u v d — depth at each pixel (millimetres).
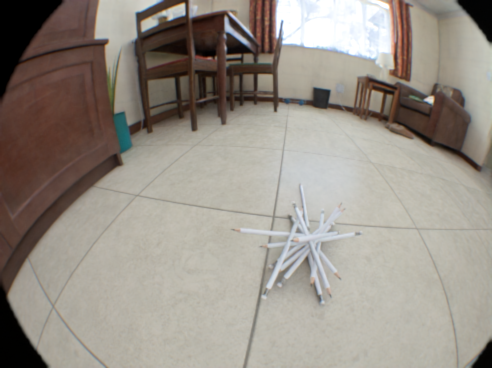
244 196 441
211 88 2224
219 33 703
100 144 455
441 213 372
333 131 1024
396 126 1357
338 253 298
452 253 242
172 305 208
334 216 293
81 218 330
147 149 742
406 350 119
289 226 358
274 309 217
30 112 125
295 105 2028
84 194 425
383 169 606
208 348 162
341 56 1678
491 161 1250
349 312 201
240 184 486
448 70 1002
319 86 2004
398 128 1259
